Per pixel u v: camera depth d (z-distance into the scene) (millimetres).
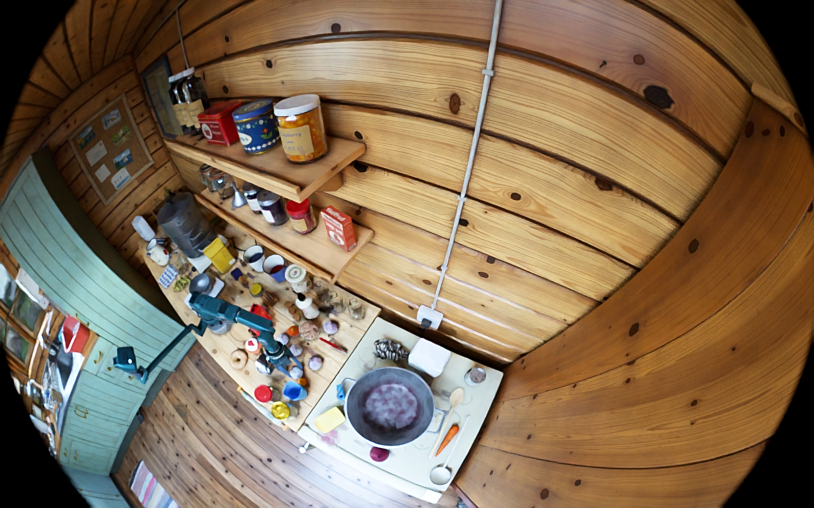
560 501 183
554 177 347
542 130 305
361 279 995
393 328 962
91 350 585
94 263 647
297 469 1082
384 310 1112
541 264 487
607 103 225
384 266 810
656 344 222
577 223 379
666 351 195
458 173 435
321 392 822
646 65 155
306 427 692
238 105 465
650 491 70
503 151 362
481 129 369
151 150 1134
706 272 166
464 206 483
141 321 1023
